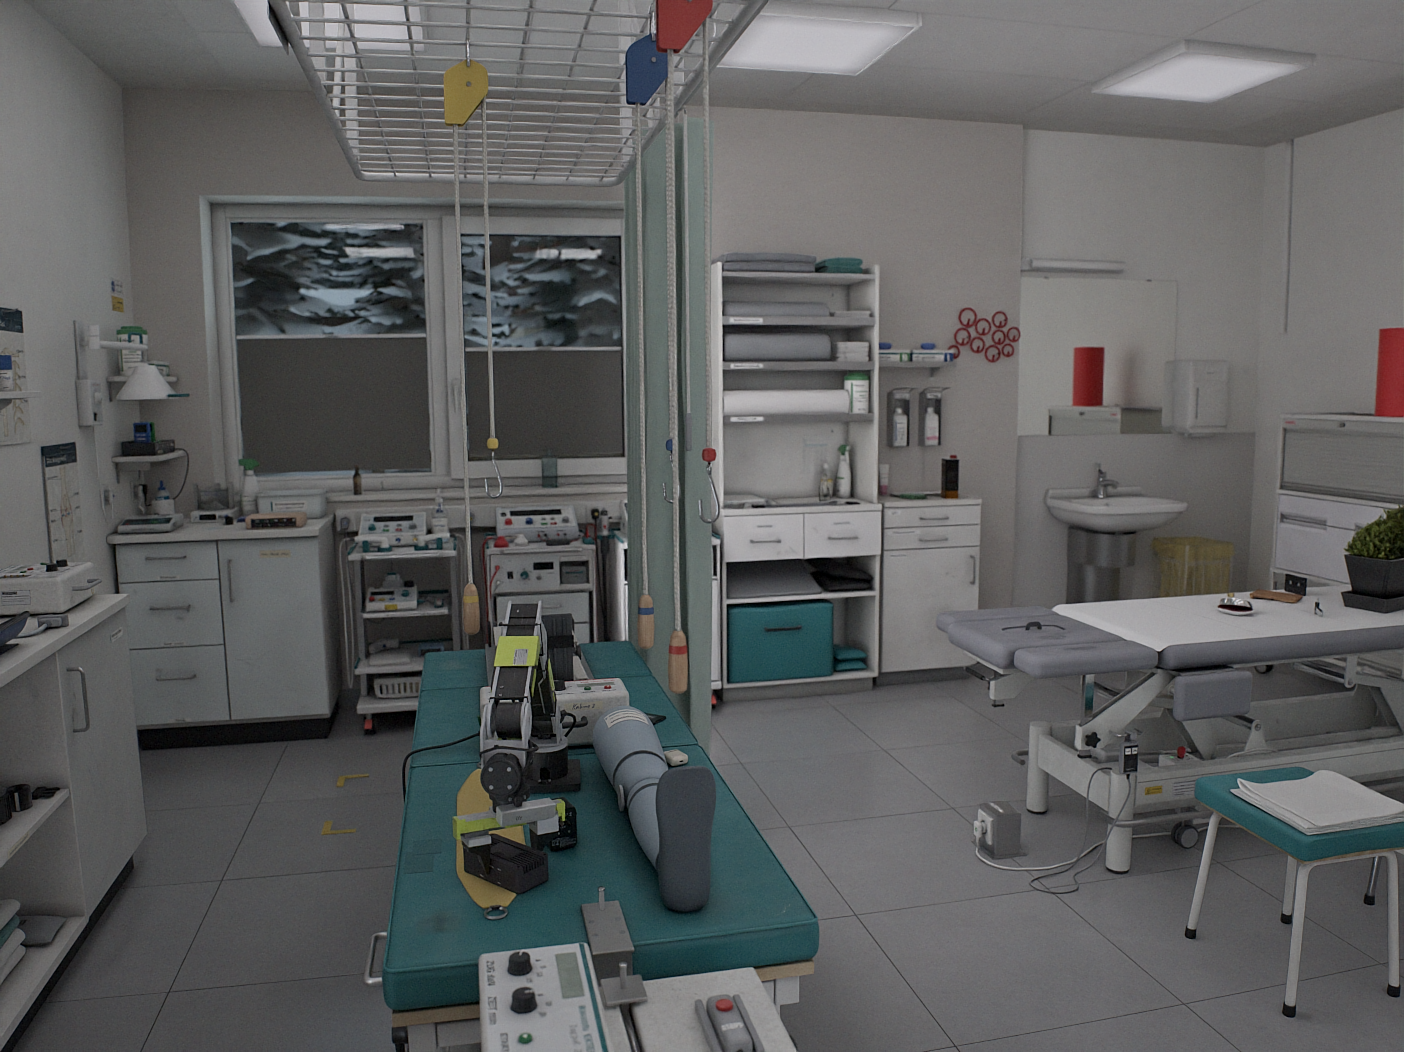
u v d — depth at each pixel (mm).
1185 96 4446
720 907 1604
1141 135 5367
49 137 3484
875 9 3548
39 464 3355
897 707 4696
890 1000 2429
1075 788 3236
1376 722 3771
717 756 4098
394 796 3707
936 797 3653
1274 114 4871
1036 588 5591
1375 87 4390
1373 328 4955
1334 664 4781
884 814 3514
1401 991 2375
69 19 3452
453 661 3092
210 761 4056
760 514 4668
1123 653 2882
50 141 3493
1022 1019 2338
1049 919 2787
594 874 1719
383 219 4777
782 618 4759
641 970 1511
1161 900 2871
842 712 4635
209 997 2440
